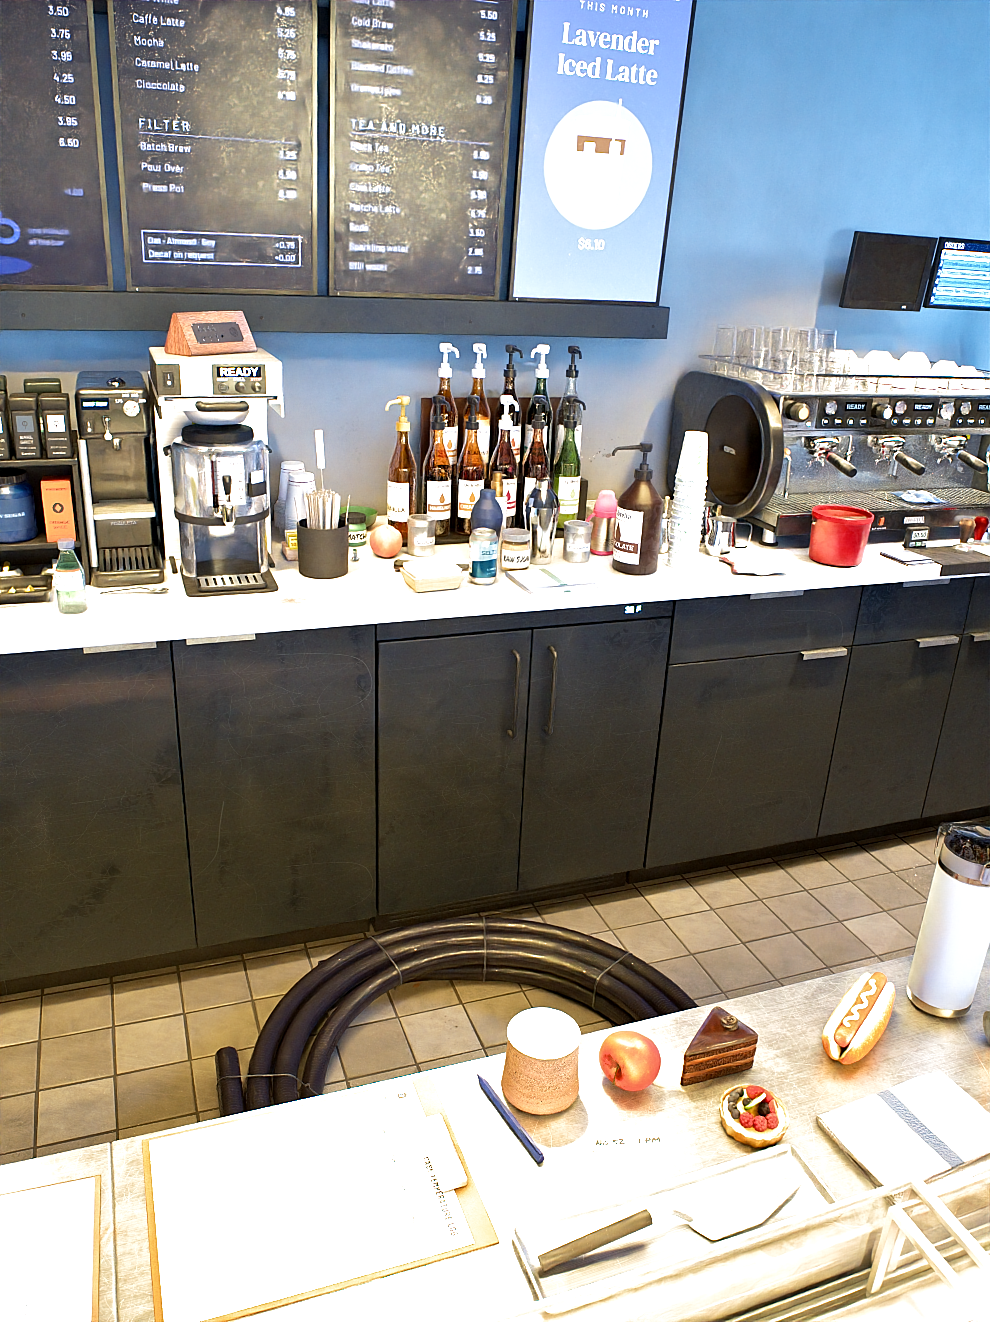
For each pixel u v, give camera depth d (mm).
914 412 2854
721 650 2632
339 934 2639
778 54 2864
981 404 2926
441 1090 1128
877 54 2966
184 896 2352
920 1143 1068
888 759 2999
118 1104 2092
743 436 2786
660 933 2722
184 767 2235
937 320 3386
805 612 2683
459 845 2570
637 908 2822
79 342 2519
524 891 2795
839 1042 1168
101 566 2288
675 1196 1007
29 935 2251
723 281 3065
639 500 2459
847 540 2644
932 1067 1192
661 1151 1063
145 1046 2249
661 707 2647
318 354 2733
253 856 2376
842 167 3062
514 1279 920
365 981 2365
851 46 2929
